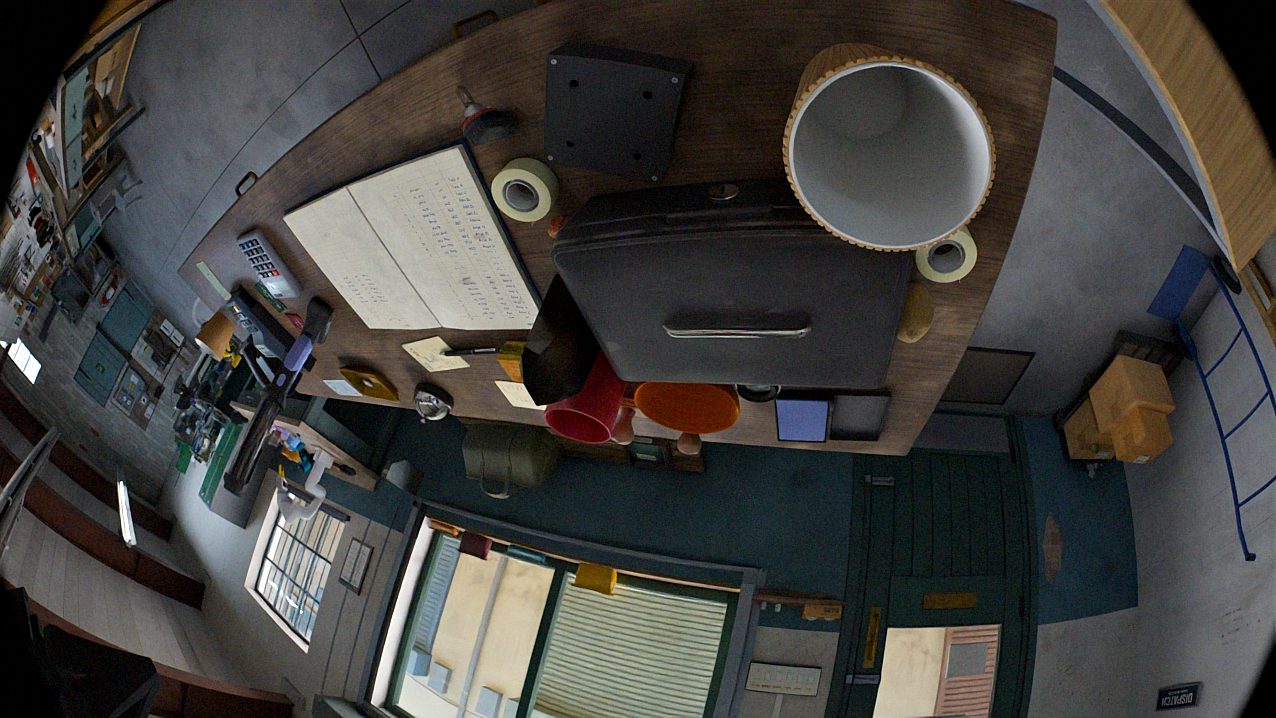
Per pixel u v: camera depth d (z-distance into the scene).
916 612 1.421
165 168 1.180
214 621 2.106
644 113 0.225
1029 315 1.204
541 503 2.140
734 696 1.439
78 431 1.950
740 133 0.254
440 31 0.838
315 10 0.667
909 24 0.146
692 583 1.784
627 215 0.284
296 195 0.358
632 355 0.370
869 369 0.310
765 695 1.414
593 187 0.322
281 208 0.379
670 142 0.243
